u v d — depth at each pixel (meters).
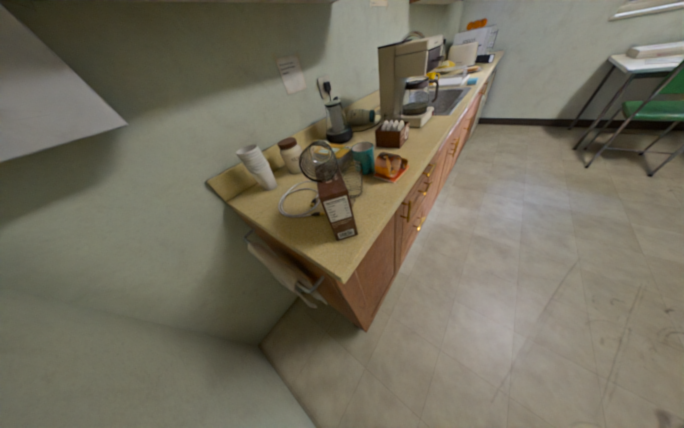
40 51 0.268
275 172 0.777
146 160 0.482
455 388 0.817
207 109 0.550
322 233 0.462
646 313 0.891
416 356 0.921
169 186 0.535
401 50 0.694
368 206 0.508
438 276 1.199
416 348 0.945
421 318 1.040
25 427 0.255
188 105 0.513
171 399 0.438
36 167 0.364
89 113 0.316
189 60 0.487
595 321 0.901
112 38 0.386
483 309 1.020
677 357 0.772
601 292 0.984
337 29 0.834
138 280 0.546
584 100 2.095
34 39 0.262
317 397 0.874
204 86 0.528
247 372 0.772
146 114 0.457
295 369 0.968
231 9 0.523
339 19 0.826
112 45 0.389
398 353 0.943
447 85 1.333
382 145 0.770
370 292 0.749
